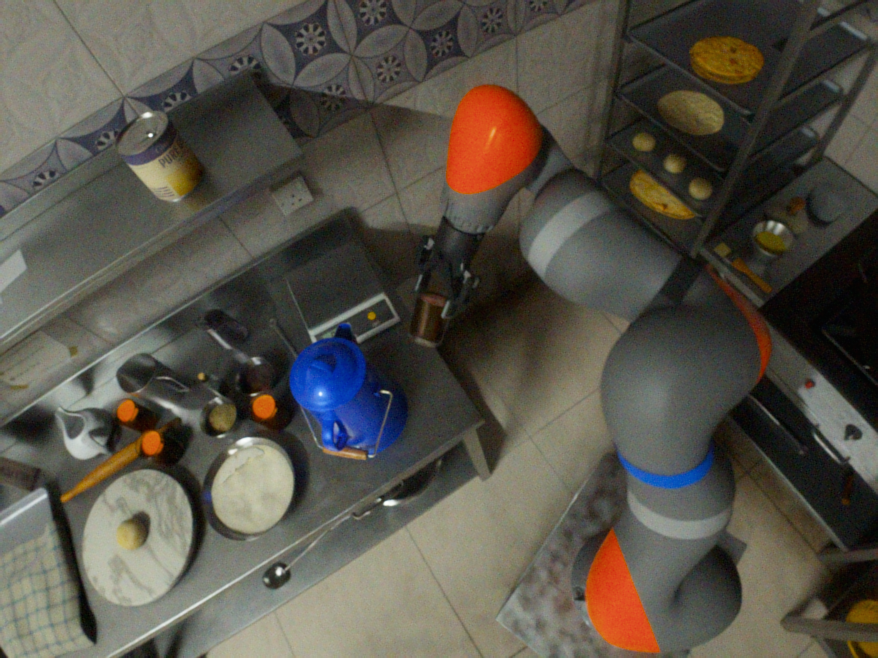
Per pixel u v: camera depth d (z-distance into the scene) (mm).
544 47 1322
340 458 1096
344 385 879
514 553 1743
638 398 471
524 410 1990
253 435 1147
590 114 1668
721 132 1301
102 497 1076
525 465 1886
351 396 880
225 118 907
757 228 1311
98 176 882
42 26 662
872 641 1021
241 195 822
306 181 1220
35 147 792
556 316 2174
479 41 1191
